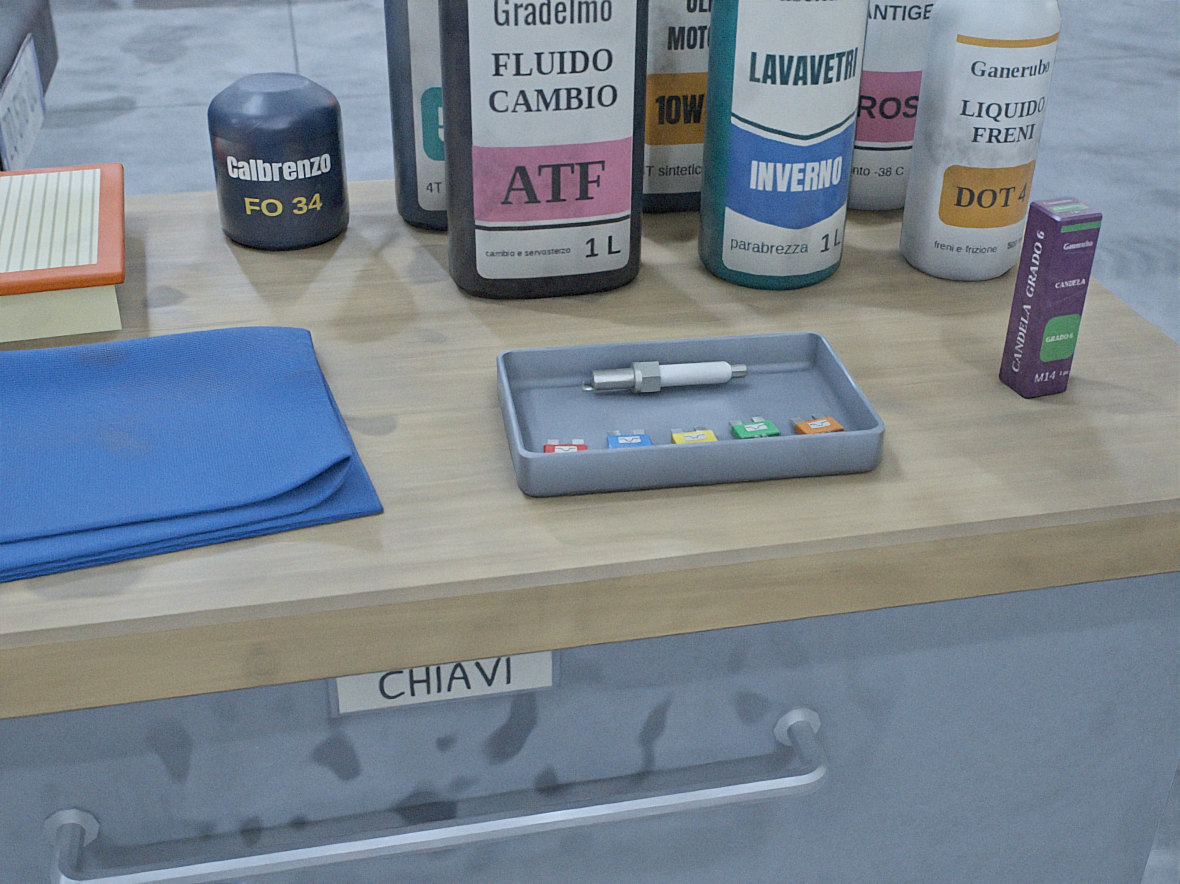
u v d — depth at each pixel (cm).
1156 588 65.2
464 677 59.0
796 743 63.3
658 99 83.3
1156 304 281.7
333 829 62.1
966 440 63.7
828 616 61.8
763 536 56.9
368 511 57.8
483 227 73.6
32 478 59.1
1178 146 366.5
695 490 59.9
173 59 428.2
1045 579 60.0
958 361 70.5
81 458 60.5
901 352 71.3
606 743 62.9
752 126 73.0
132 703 53.8
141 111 383.5
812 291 77.7
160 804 59.3
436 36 78.3
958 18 72.5
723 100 73.6
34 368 65.4
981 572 59.0
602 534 56.9
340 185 82.1
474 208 73.3
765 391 67.0
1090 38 460.2
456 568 54.8
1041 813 71.6
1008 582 59.6
